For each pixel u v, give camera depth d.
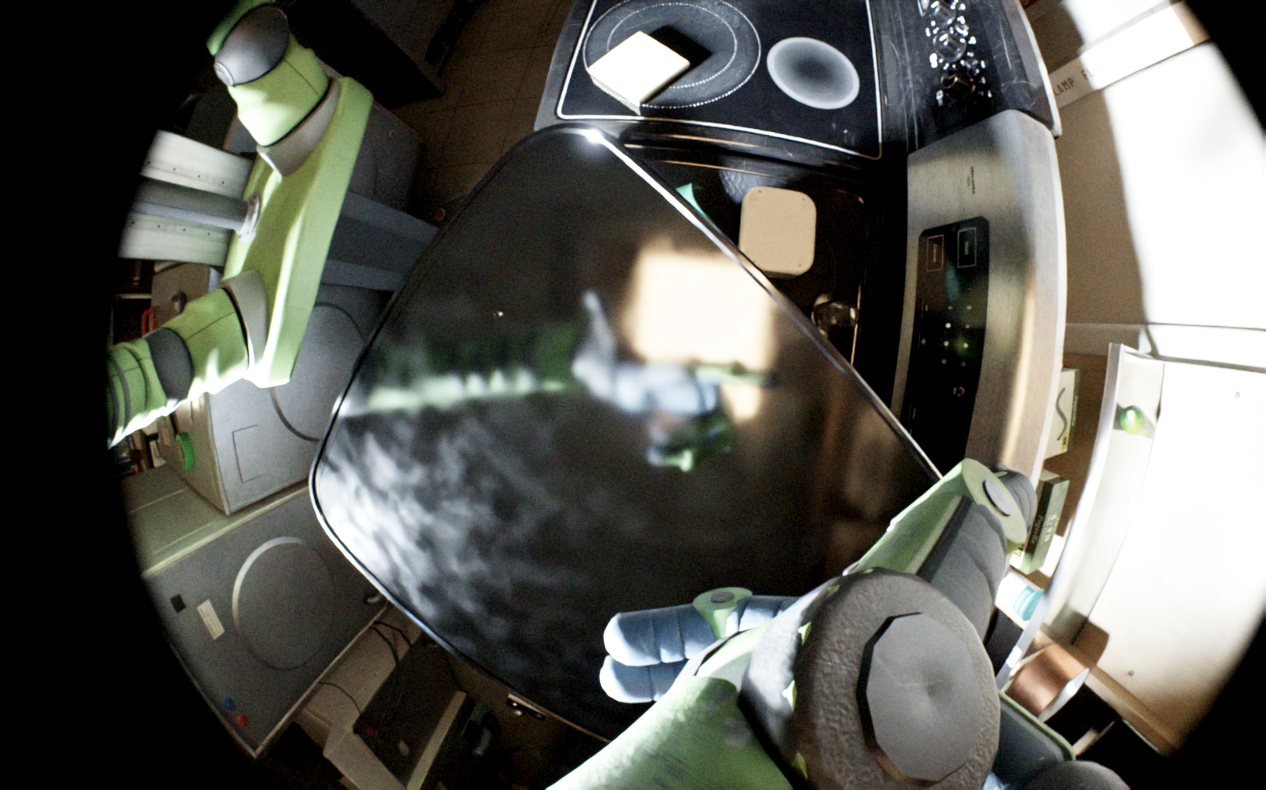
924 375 0.366
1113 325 0.590
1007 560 0.273
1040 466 0.264
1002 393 0.269
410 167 1.142
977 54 0.271
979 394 0.294
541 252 0.153
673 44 0.448
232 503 0.403
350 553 0.158
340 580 0.786
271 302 0.299
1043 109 0.232
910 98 0.448
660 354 0.163
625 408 0.164
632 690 0.068
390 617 1.300
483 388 0.158
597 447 0.165
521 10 1.143
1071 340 0.732
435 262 0.148
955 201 0.319
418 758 0.864
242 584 0.355
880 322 0.503
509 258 0.152
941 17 0.286
